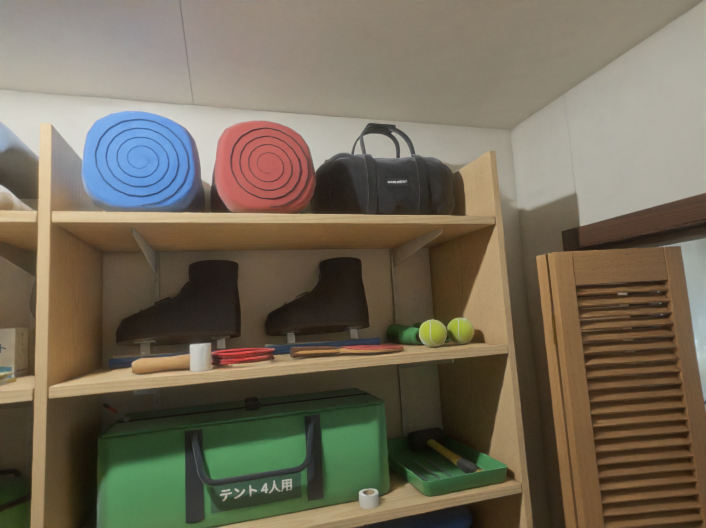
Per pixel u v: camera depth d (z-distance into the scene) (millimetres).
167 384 792
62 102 1129
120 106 1168
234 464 869
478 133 1487
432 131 1436
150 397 1103
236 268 1146
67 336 843
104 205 822
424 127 1429
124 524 807
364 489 924
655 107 1026
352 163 1054
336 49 1006
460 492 942
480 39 1003
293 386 1207
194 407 1034
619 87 1115
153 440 836
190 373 807
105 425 1068
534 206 1421
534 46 1043
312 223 909
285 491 888
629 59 1087
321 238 1088
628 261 1047
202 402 1136
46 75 1044
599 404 1020
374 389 1272
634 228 1067
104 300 1101
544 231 1380
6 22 862
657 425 1023
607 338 1023
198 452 839
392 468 1093
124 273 1121
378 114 1345
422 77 1149
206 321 1051
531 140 1427
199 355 830
